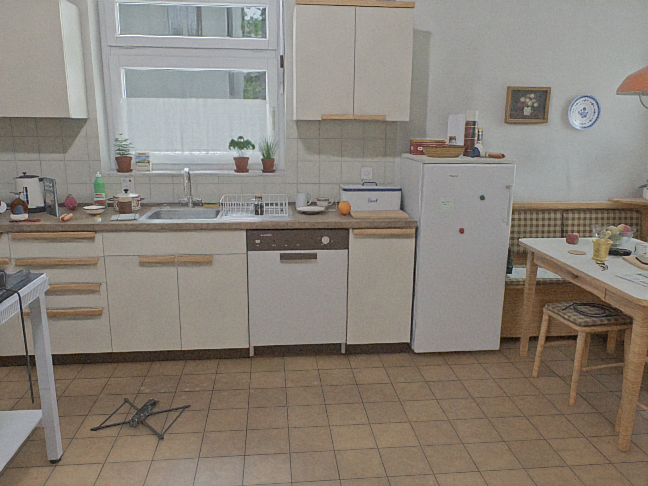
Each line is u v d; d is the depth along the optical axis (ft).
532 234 12.501
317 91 10.442
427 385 9.856
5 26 9.619
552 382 10.020
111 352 10.570
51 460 7.511
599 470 7.504
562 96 12.070
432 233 10.320
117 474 7.311
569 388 9.802
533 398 9.434
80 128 11.156
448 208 10.235
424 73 11.636
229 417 8.733
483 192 10.239
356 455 7.781
